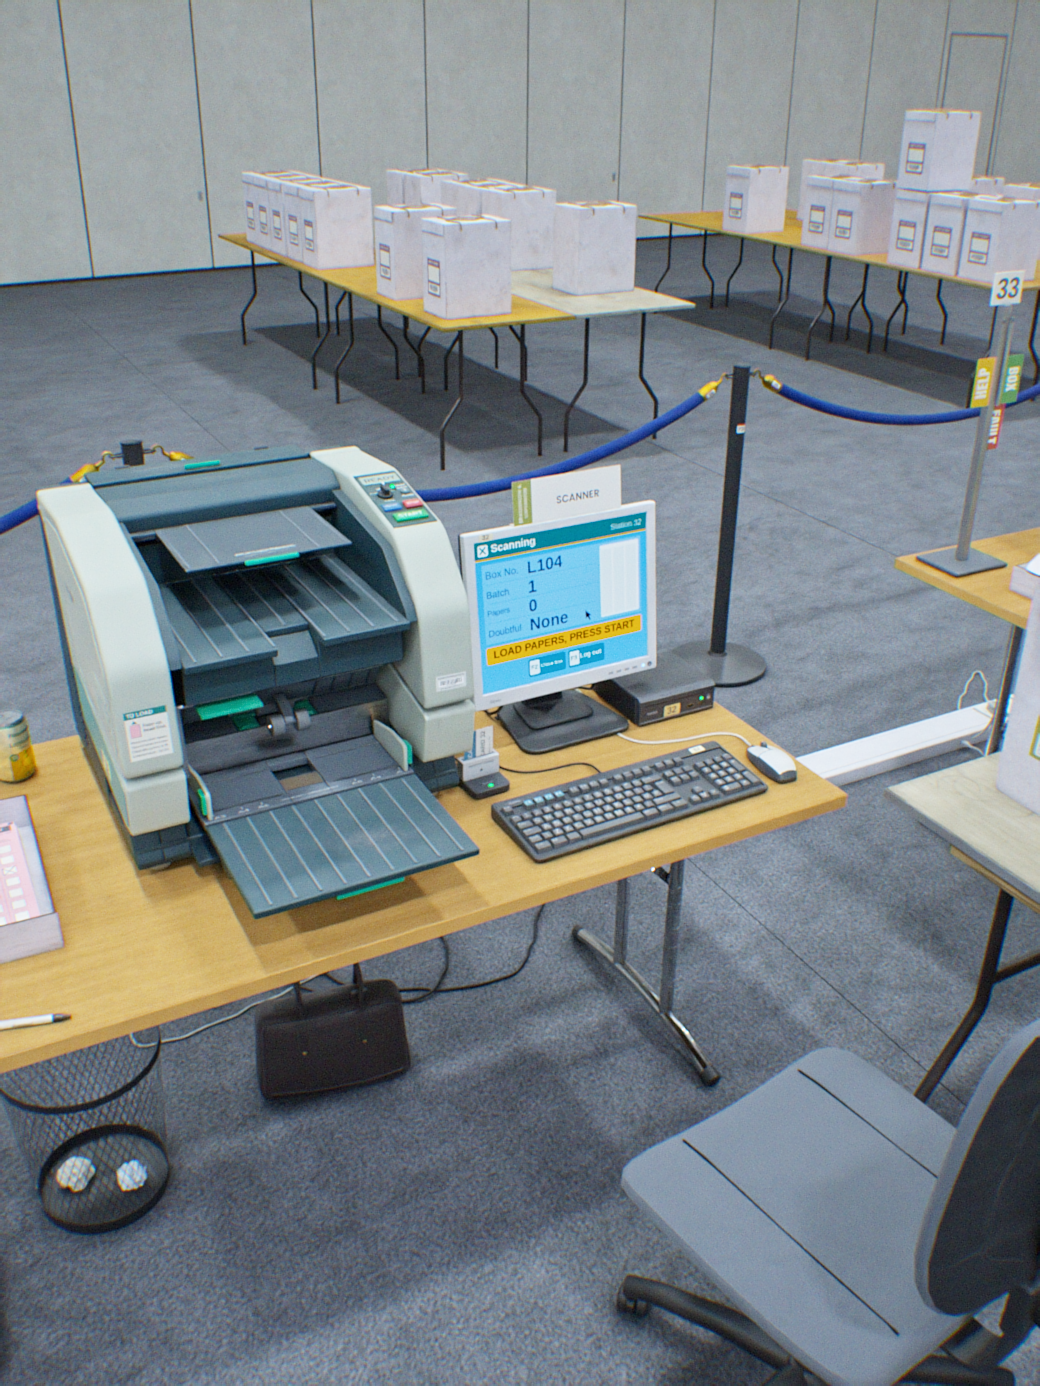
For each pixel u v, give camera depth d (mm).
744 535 5327
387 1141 2367
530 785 2129
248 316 9621
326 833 1811
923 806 2011
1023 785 2004
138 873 1895
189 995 1652
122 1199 2228
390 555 1888
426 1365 1956
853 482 5993
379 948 1761
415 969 2813
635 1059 2565
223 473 2052
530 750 2216
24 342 8786
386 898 1844
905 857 3211
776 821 2049
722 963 2836
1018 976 2795
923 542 5269
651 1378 1938
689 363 8236
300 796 1896
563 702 2355
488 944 2893
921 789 2057
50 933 1718
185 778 1771
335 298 10318
